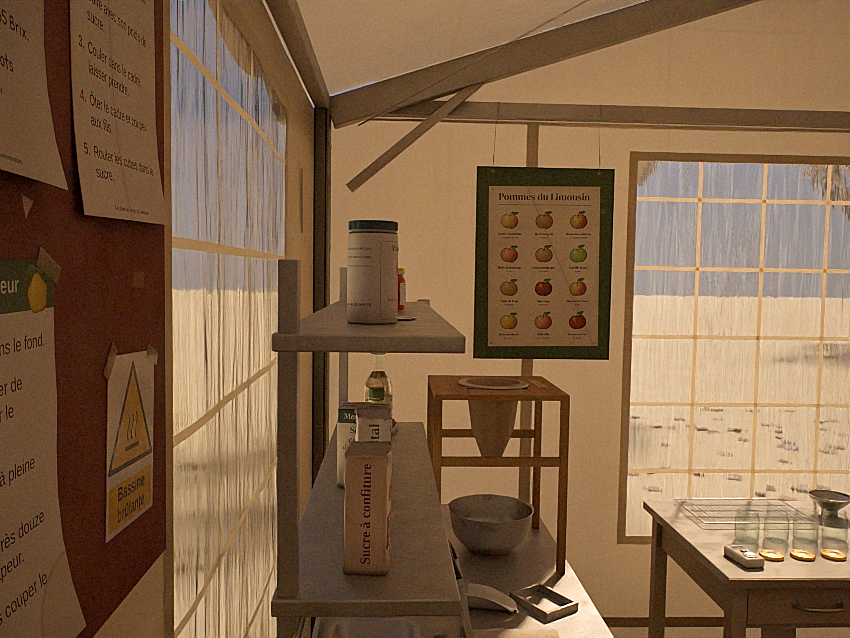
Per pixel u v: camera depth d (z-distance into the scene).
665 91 2.695
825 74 2.714
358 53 2.232
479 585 1.805
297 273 0.868
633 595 2.808
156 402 0.816
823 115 2.668
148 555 0.795
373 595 0.899
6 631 0.486
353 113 2.549
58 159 0.539
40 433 0.542
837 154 2.736
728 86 2.704
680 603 2.819
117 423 0.696
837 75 2.715
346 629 1.589
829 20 2.701
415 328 0.980
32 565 0.527
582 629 1.673
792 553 2.132
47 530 0.553
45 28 0.545
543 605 1.792
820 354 2.780
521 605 1.785
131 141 0.720
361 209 2.669
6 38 0.486
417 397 2.722
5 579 0.492
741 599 2.008
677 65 2.691
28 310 0.523
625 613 2.812
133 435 0.740
